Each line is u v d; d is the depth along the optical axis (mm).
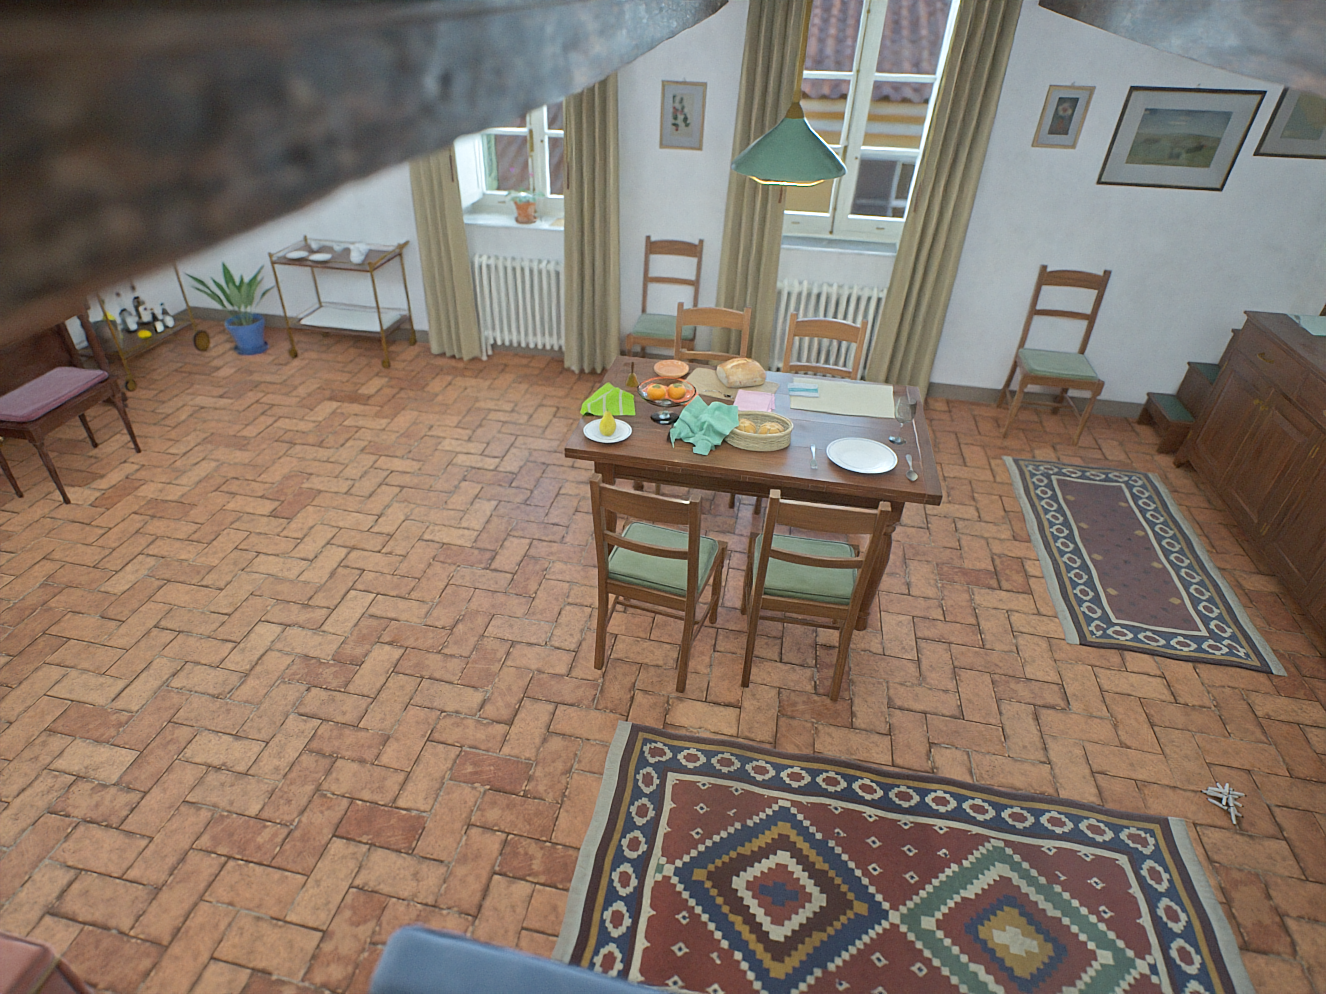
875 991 2047
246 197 711
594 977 1339
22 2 470
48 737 2698
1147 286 4361
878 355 4705
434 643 3103
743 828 2436
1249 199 4020
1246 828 2466
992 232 4380
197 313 5941
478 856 2354
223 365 5275
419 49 981
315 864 2327
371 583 3404
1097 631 3202
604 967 2088
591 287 4862
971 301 4620
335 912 2209
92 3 514
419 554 3579
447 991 1311
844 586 2749
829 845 2392
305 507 3885
